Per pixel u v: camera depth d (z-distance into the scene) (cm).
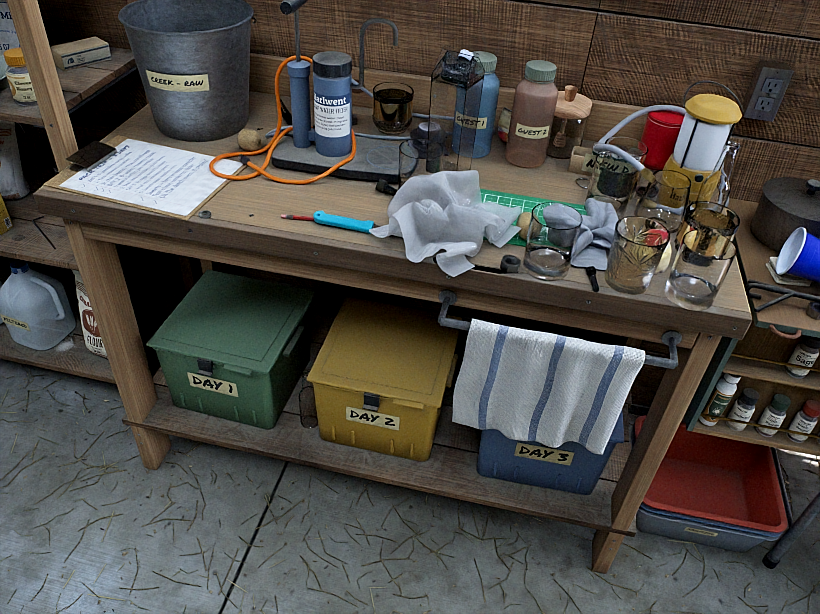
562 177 140.8
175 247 130.2
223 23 148.4
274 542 169.8
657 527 173.2
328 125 132.3
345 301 175.6
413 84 155.7
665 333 116.9
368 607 158.3
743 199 157.9
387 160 137.0
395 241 119.7
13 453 185.8
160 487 180.3
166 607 155.6
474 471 165.5
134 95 176.8
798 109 142.5
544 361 116.7
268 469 186.6
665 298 111.2
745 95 143.2
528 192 135.3
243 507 177.0
